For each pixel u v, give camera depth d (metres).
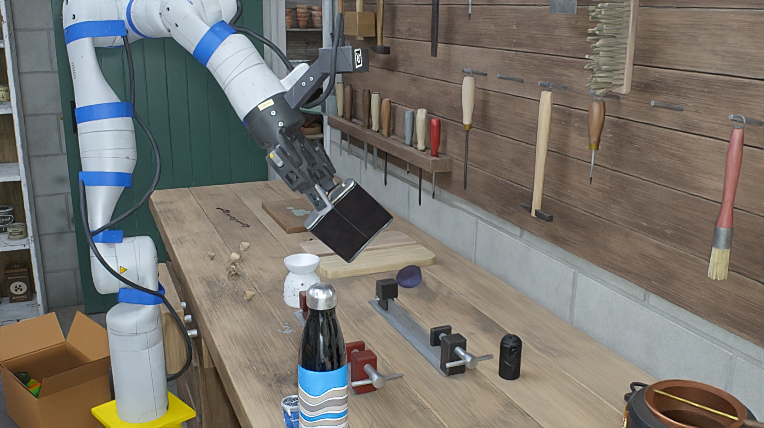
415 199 2.134
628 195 1.262
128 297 1.206
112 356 1.245
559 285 1.516
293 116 0.966
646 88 1.195
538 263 1.579
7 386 2.636
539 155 1.409
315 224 0.978
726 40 1.035
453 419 1.141
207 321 1.484
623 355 1.349
